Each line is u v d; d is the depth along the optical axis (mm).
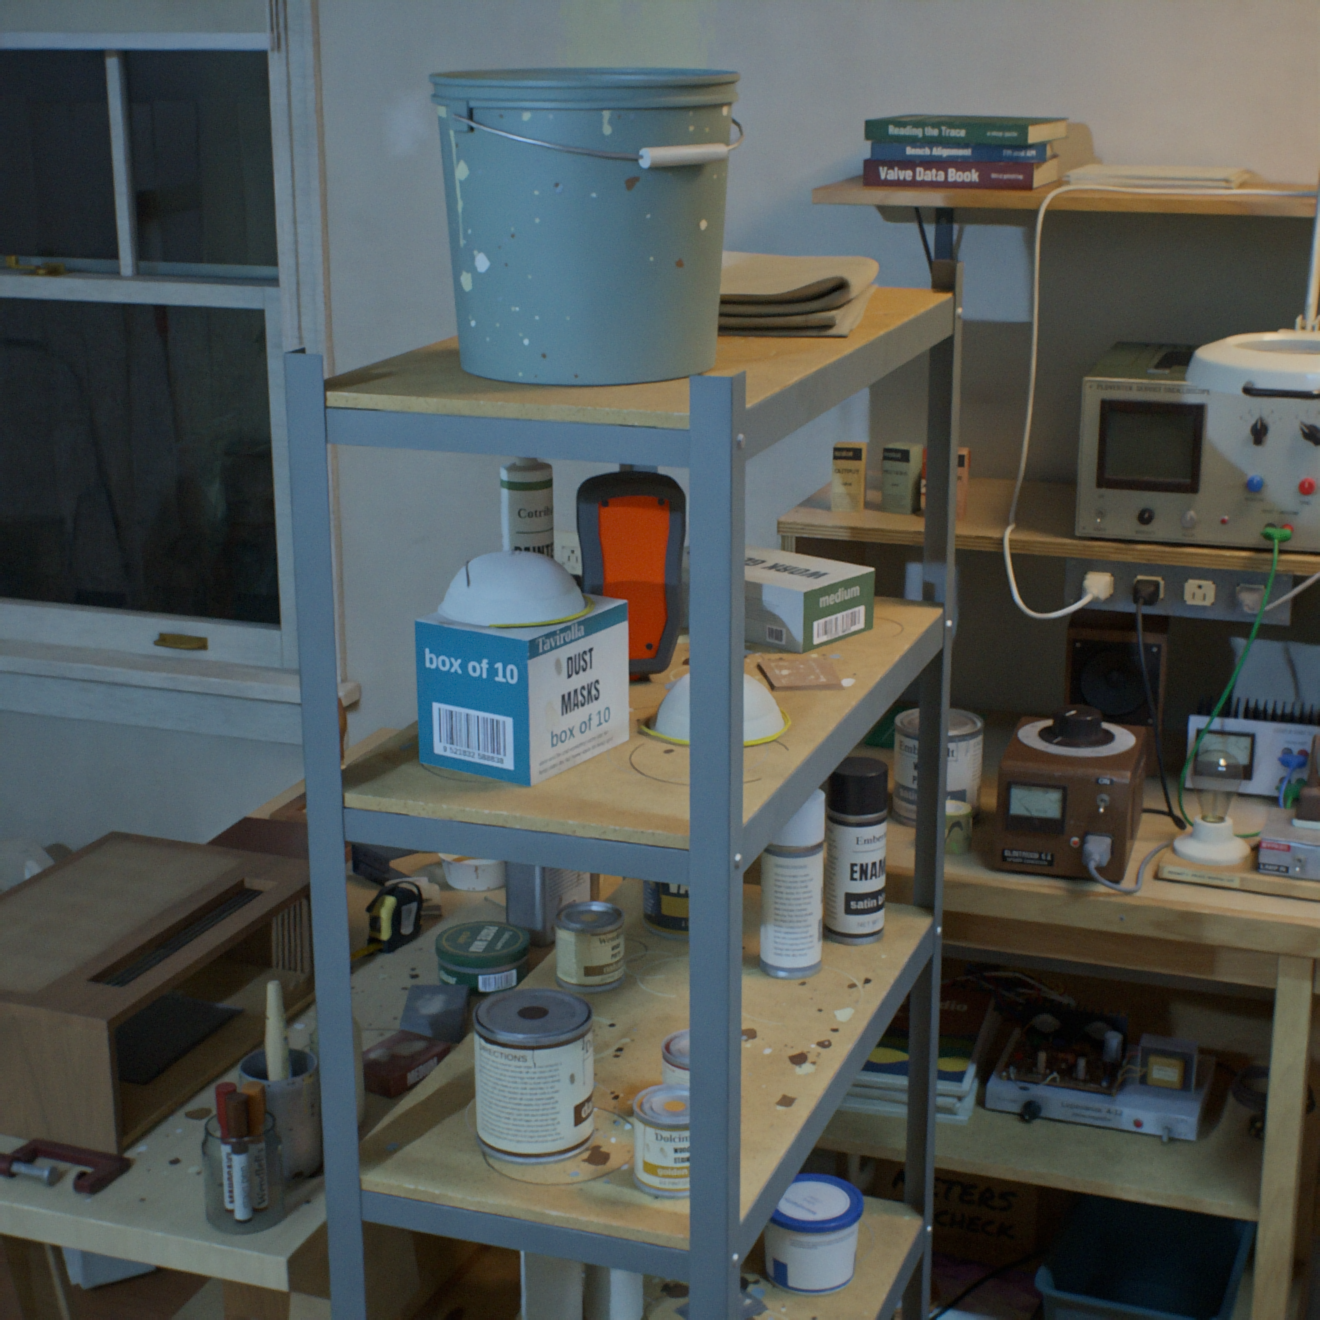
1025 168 2874
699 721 1804
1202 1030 3146
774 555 2458
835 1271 2544
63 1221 2180
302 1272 2132
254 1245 2122
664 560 2201
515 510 2166
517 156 1807
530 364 1862
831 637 2365
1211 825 2646
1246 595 2706
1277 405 2679
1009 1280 3148
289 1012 2576
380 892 2753
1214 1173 2769
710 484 1748
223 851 2671
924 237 3023
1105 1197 3137
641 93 1788
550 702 1956
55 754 3884
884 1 3080
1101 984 3291
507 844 1896
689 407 1737
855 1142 2852
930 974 2652
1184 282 3044
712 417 1733
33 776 3913
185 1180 2238
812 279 2213
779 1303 2535
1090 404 2746
